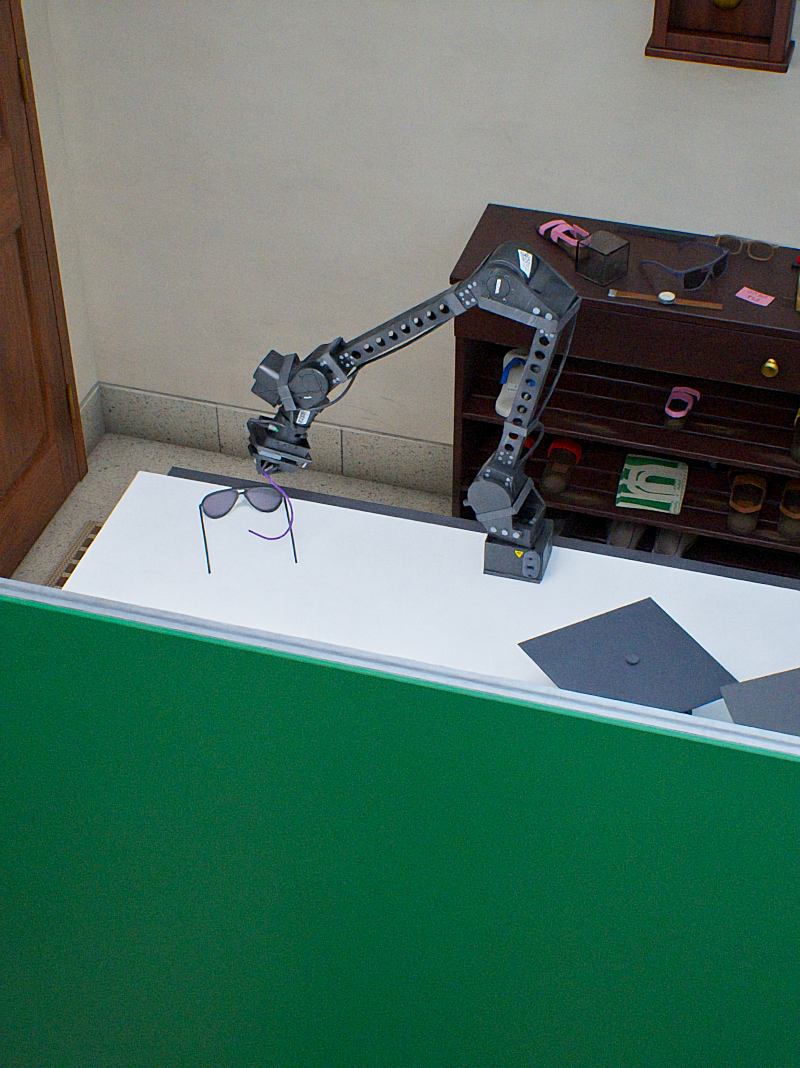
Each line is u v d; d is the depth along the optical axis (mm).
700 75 3649
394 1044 1703
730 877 1424
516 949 1559
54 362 4294
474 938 1566
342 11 3796
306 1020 1720
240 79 3971
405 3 3742
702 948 1488
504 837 1471
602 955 1531
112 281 4433
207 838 1585
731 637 2814
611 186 3865
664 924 1483
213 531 3017
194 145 4114
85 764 1569
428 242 4090
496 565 2914
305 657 1411
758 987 1499
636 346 3702
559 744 1385
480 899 1530
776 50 3448
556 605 2872
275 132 4029
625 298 3659
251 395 4528
